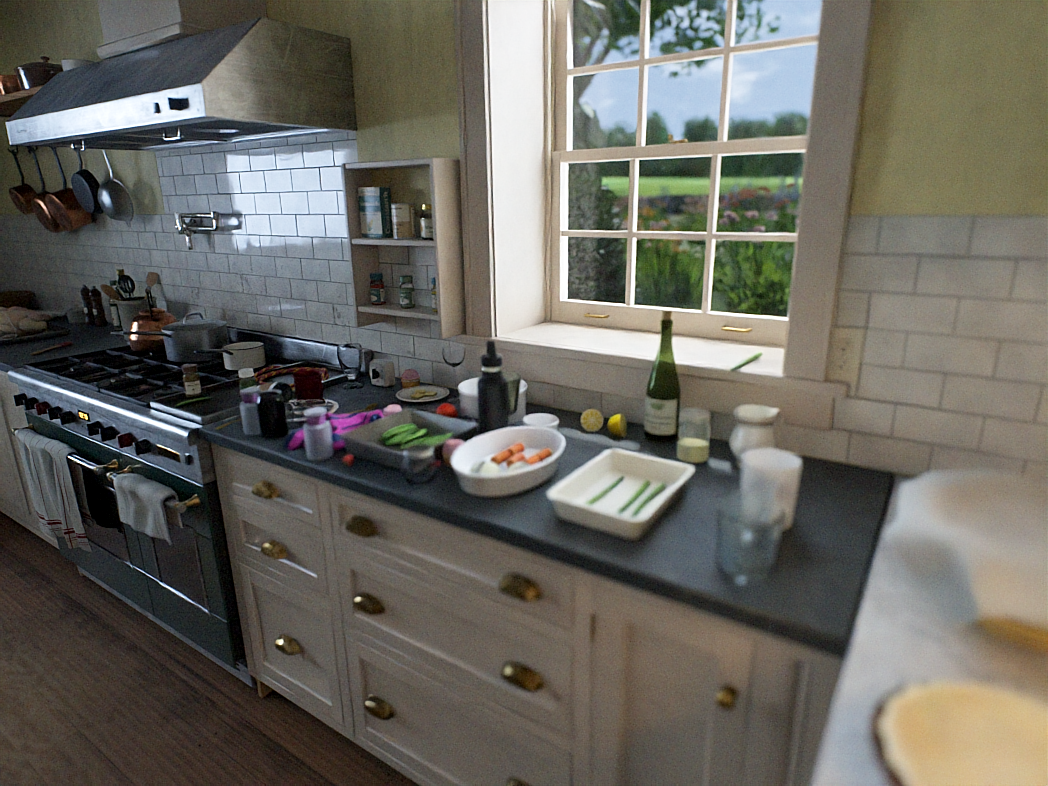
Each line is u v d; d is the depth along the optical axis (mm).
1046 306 1157
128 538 2140
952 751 671
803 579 991
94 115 1892
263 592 1801
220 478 1761
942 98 1167
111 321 3256
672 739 1109
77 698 2007
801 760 968
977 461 1276
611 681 1143
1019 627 786
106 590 2567
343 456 1497
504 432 1494
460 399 1720
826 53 1236
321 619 1645
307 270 2291
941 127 1178
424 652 1434
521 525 1169
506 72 1733
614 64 1819
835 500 1244
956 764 655
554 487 1210
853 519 1171
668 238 1816
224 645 1925
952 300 1234
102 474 2131
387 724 1608
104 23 2099
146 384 2242
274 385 1789
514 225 1869
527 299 1985
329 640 1648
